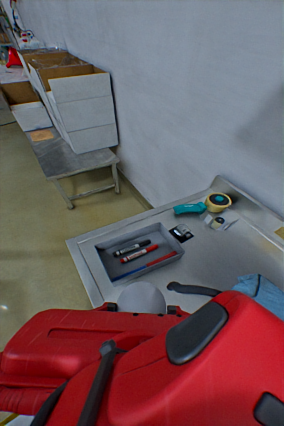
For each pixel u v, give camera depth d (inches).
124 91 44.51
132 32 32.63
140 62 34.56
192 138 32.24
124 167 71.36
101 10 37.29
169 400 2.09
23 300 48.10
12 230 62.62
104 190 75.68
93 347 4.75
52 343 4.86
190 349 2.53
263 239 25.85
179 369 2.36
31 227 63.44
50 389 3.91
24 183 78.55
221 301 3.18
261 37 17.78
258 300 20.23
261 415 2.13
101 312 6.93
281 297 20.33
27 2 78.68
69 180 79.84
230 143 26.20
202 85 25.68
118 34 36.24
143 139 47.67
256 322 2.62
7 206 69.85
